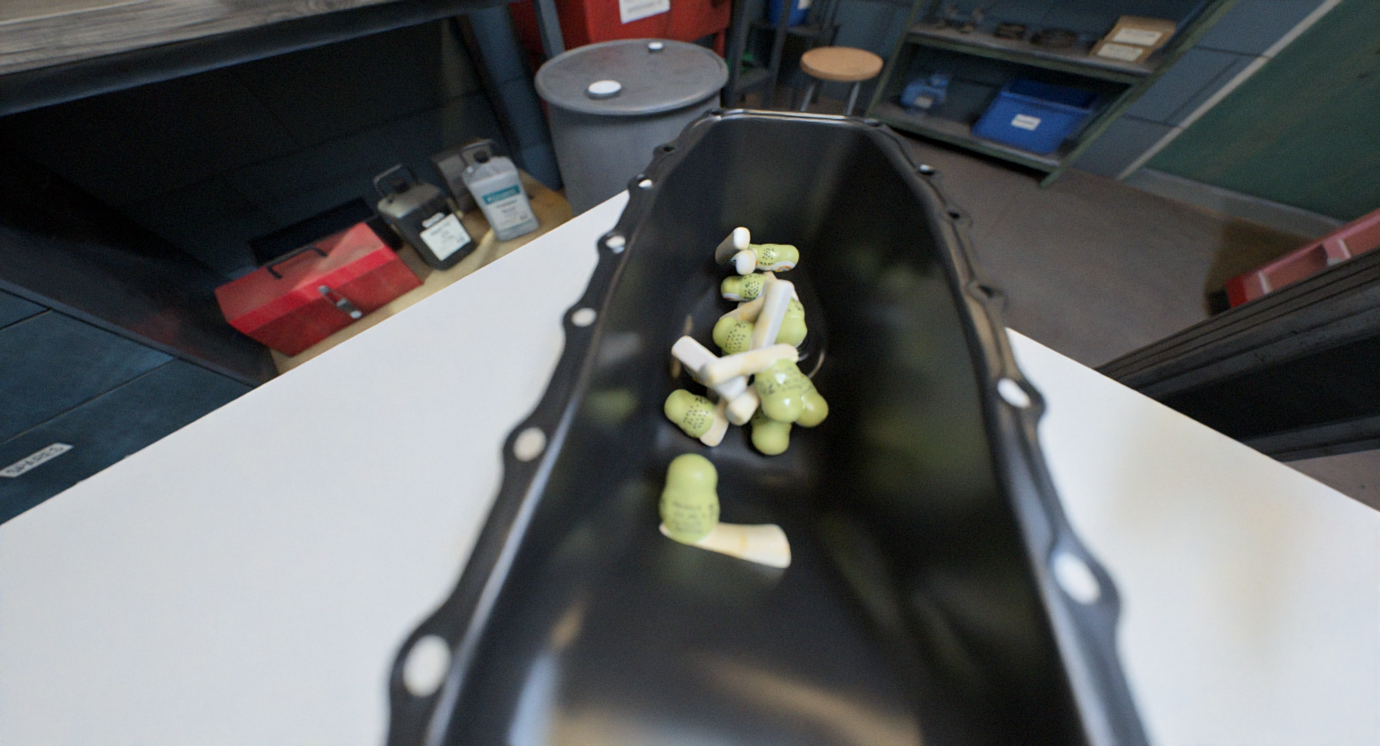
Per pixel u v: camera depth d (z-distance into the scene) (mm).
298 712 152
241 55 555
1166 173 1711
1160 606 165
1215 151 1579
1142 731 66
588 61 774
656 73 718
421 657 162
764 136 236
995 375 112
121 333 639
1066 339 1173
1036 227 1521
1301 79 1352
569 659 93
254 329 917
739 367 167
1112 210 1577
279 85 956
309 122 1037
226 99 908
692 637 101
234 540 192
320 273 918
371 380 251
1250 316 488
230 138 950
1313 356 439
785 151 241
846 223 235
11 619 174
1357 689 148
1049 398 229
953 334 129
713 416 201
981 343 118
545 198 1400
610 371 138
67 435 666
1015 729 77
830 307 252
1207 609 164
